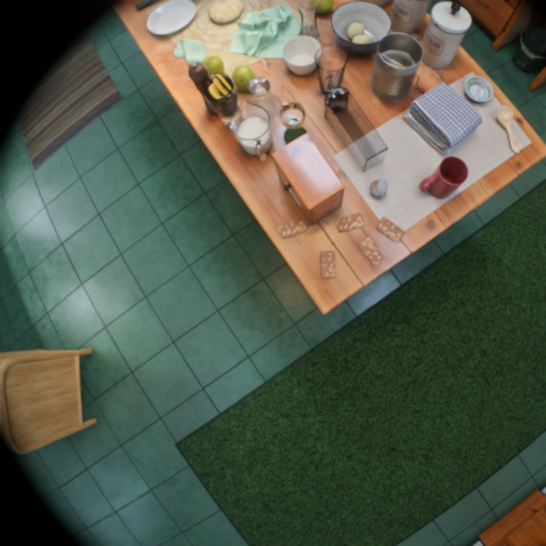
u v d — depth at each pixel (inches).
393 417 66.03
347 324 67.90
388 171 34.26
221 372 66.98
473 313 68.10
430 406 66.26
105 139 71.91
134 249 69.36
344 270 33.31
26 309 67.96
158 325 67.83
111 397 66.28
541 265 69.15
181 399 66.40
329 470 64.96
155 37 36.05
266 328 67.86
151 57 35.74
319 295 33.05
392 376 66.82
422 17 33.27
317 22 36.15
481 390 66.58
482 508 64.33
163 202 70.38
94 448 65.15
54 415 53.89
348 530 63.71
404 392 66.52
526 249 69.47
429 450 65.39
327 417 65.99
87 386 66.45
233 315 68.10
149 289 68.54
